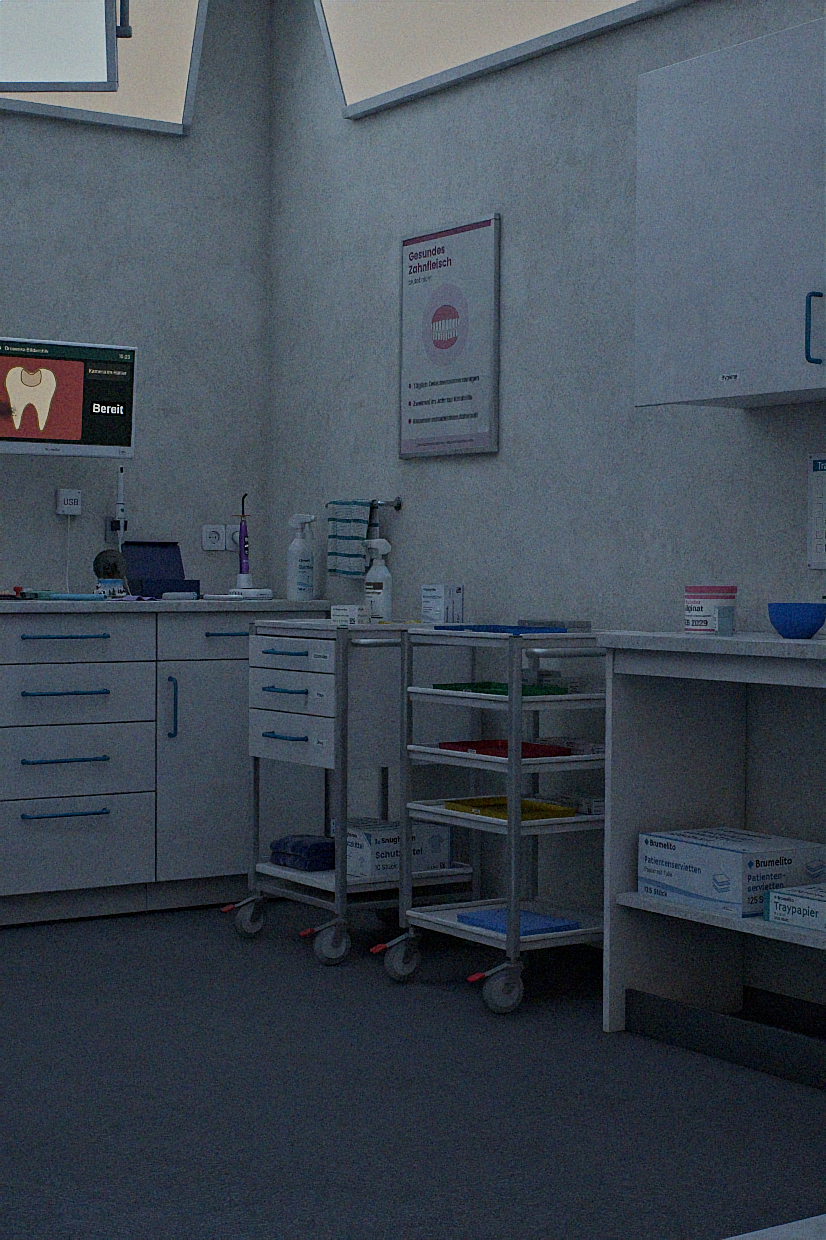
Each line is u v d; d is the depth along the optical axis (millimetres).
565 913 4808
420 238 5485
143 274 5982
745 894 3962
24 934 5351
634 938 4285
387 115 5650
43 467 5819
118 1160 3315
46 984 4711
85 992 4625
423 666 5086
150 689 5595
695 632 4218
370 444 5743
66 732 5455
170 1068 3927
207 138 6090
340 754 4936
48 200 5805
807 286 3841
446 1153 3366
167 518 6049
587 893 4934
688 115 4120
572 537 4969
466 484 5347
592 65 4883
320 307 5966
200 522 6113
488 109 5245
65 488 5859
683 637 4005
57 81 4473
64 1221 3004
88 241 5879
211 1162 3307
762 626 4387
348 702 4962
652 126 4214
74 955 5066
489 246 5217
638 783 4280
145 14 5820
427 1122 3554
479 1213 3053
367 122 5738
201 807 5696
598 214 4870
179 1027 4278
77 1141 3423
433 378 5440
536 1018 4385
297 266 6076
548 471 5047
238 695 5754
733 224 4011
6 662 5352
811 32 3825
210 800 5712
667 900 4163
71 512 5839
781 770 4365
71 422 5554
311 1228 2979
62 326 5840
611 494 4840
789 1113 3628
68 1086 3786
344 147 5843
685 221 4131
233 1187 3174
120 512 5878
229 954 5091
